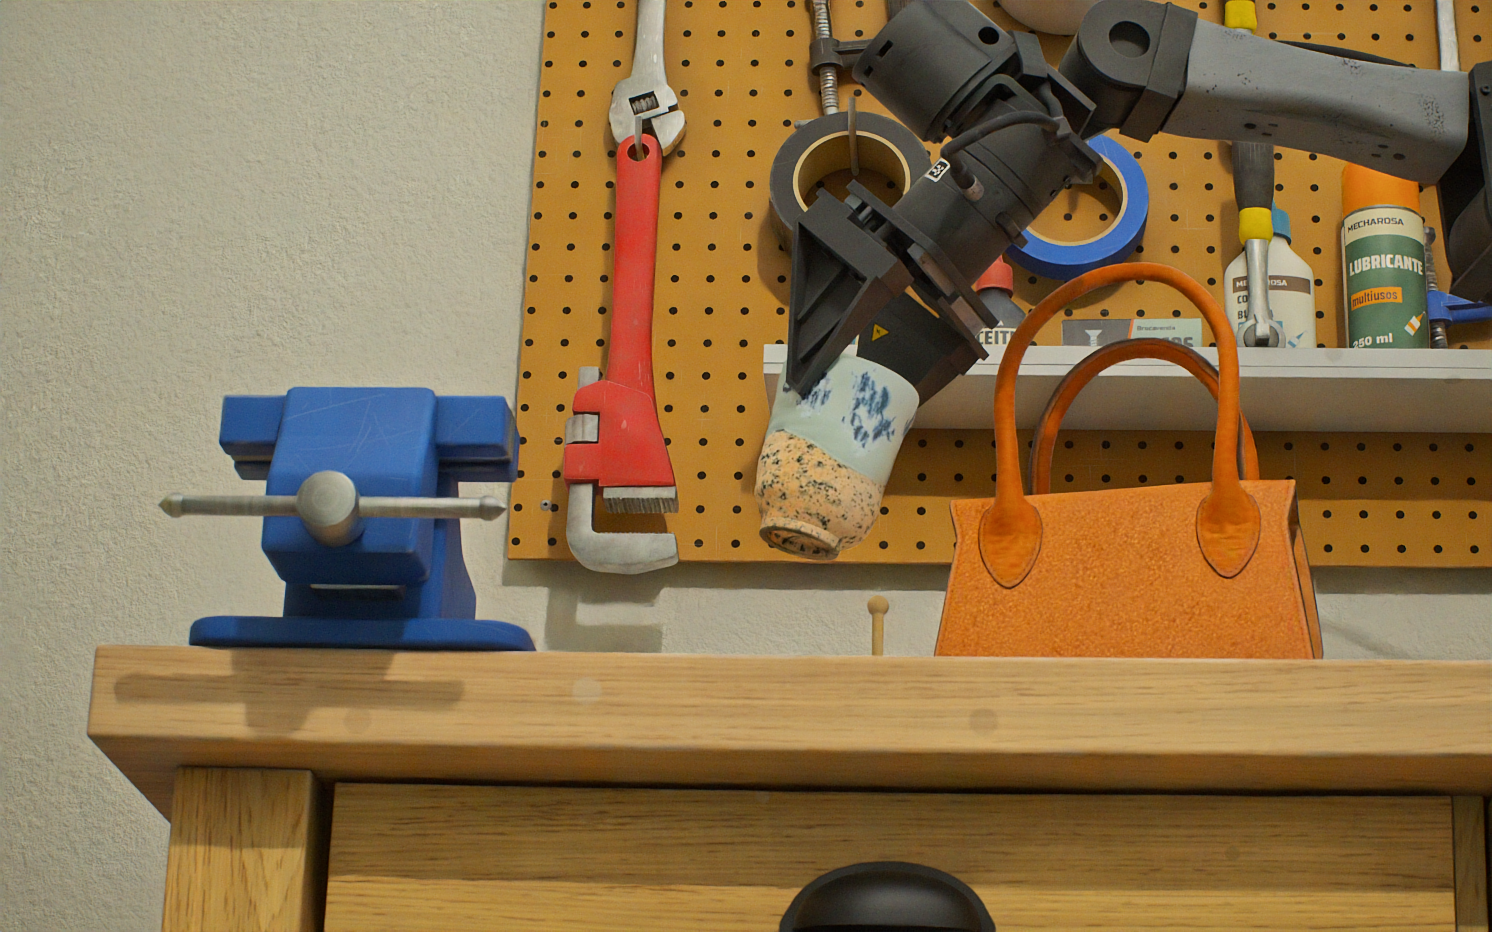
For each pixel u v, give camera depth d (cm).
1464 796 151.7
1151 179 223.9
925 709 148.1
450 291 227.1
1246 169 214.1
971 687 148.3
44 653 218.9
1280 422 214.5
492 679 150.1
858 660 149.2
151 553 221.1
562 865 152.2
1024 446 217.0
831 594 216.5
